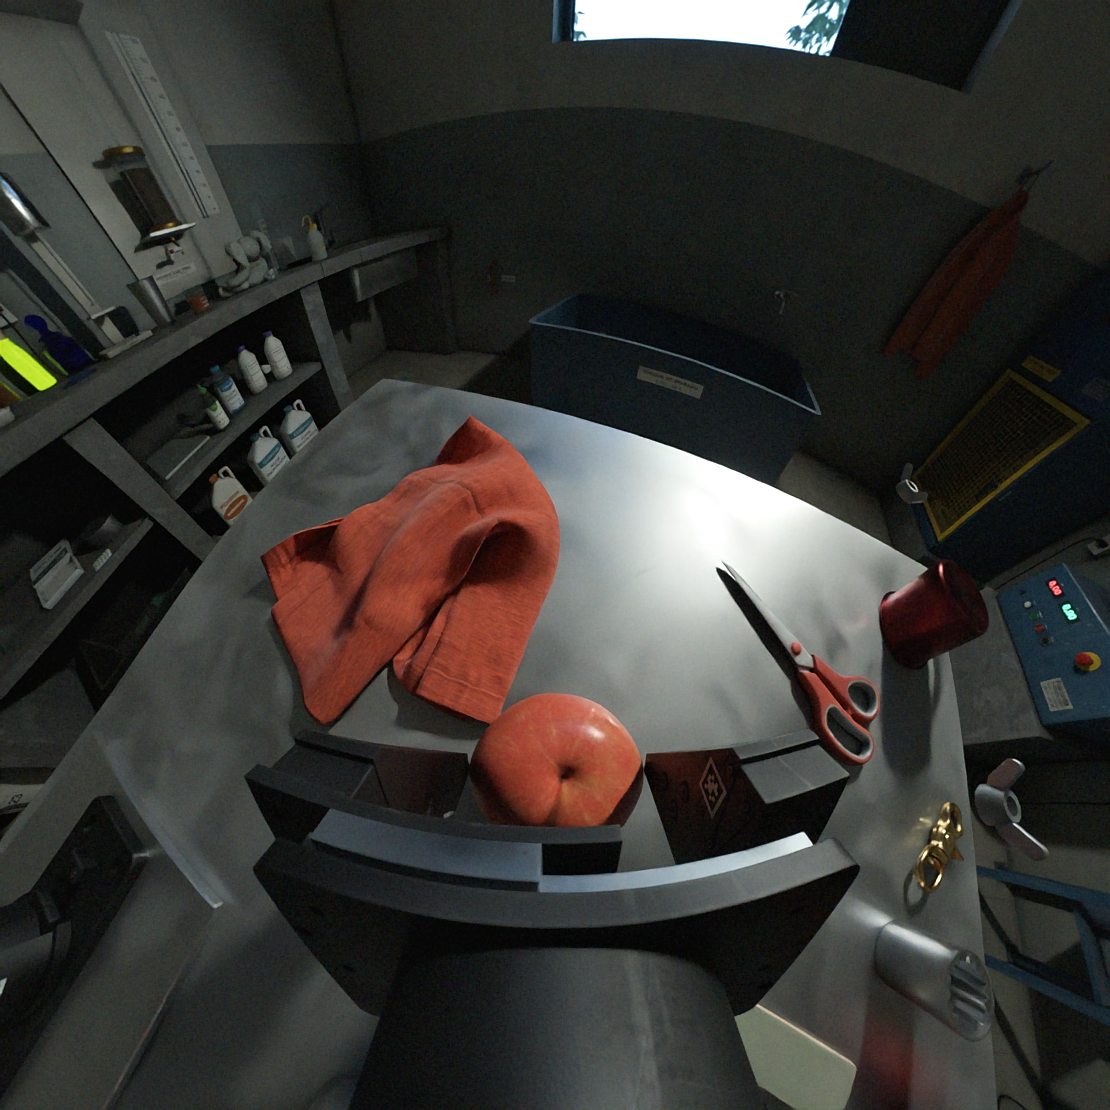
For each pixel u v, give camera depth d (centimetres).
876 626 23.9
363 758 6.3
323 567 24.0
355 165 105.4
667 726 19.9
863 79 38.9
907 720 18.5
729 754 6.8
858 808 15.2
